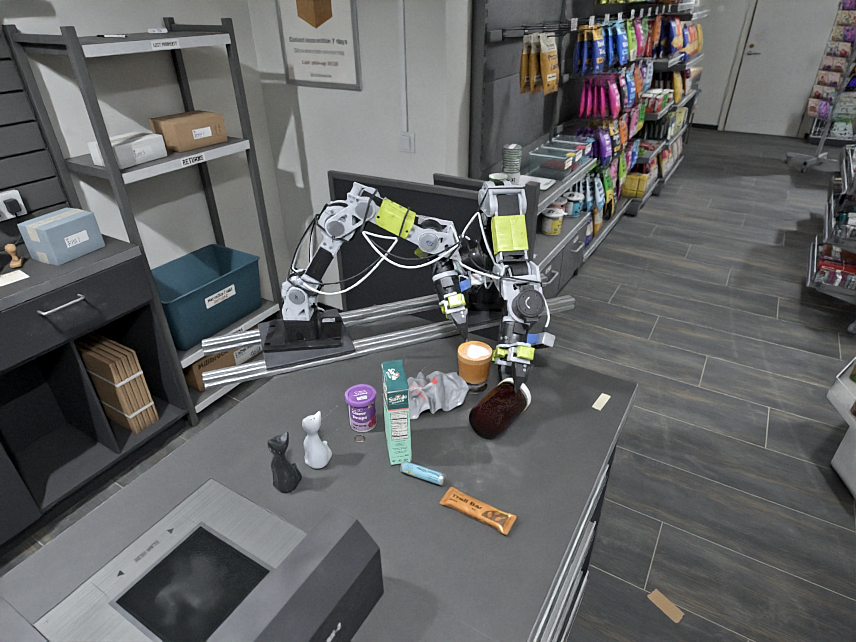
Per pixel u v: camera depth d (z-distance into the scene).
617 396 1.162
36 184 1.962
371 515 0.904
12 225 1.931
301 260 3.184
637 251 4.006
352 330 1.401
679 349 2.909
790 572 1.792
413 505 0.921
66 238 1.806
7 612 0.768
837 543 1.884
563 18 2.986
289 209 3.038
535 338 1.120
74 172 2.083
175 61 2.288
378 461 1.008
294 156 2.835
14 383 2.073
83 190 2.128
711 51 7.066
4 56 1.786
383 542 0.859
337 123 2.592
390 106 2.398
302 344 1.266
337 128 2.606
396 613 0.761
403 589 0.791
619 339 2.999
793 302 3.330
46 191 1.996
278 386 1.205
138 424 2.221
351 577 0.691
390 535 0.870
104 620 0.757
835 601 1.706
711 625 1.646
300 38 2.467
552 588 0.802
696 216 4.609
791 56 6.650
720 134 7.196
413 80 2.283
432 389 1.128
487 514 0.882
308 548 0.691
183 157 2.039
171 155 2.059
